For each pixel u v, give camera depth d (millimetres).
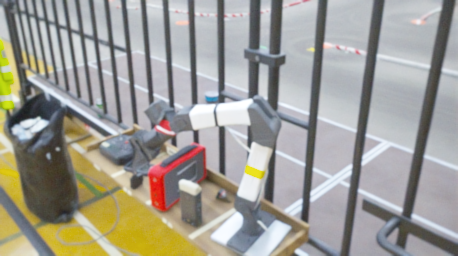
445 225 1625
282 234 1337
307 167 1298
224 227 1371
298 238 1302
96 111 2351
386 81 5265
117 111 2163
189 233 1367
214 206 1494
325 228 1618
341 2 10203
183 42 7064
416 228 1071
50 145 2680
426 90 964
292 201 1775
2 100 3652
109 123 2481
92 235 2762
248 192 1262
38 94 2971
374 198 1785
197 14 8994
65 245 2681
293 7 9710
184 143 2247
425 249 1509
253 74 1358
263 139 1159
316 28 1134
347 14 8931
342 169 1995
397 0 10349
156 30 7857
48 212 2834
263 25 8112
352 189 1195
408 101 4686
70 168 2874
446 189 1838
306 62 5999
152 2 10539
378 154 2117
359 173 1173
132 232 2785
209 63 6015
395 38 7119
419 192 1821
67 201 2884
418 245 1528
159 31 7784
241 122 1182
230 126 2424
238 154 2135
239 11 9371
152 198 1464
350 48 6447
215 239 1325
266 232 1346
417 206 1733
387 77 5395
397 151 2141
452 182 1886
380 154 2117
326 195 1810
